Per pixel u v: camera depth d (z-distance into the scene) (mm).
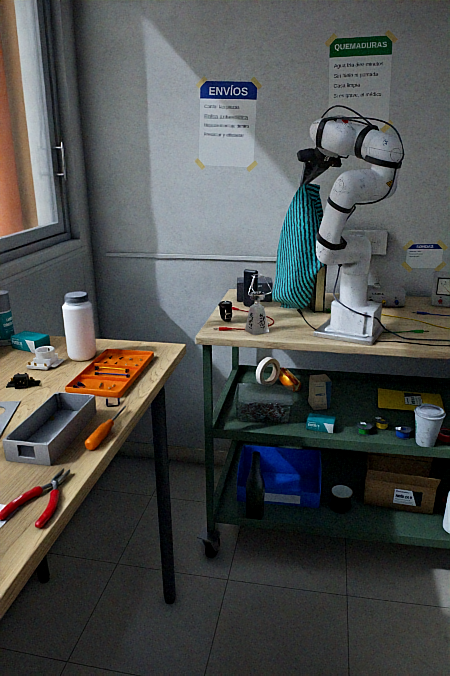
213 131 1952
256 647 1529
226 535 1990
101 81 1968
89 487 862
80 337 1301
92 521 2070
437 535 1741
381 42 1748
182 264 2153
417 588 1728
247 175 1984
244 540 1963
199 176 2020
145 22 1869
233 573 1808
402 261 1981
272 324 1686
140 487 2280
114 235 2167
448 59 1727
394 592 1715
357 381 2102
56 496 792
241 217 2042
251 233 2056
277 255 1869
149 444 2473
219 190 2023
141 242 2154
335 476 2071
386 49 1752
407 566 1823
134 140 2020
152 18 1860
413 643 1530
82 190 2082
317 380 1853
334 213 1373
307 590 1732
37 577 1791
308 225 1716
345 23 1750
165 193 2067
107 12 1881
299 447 2276
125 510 2133
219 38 1841
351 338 1520
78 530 2020
